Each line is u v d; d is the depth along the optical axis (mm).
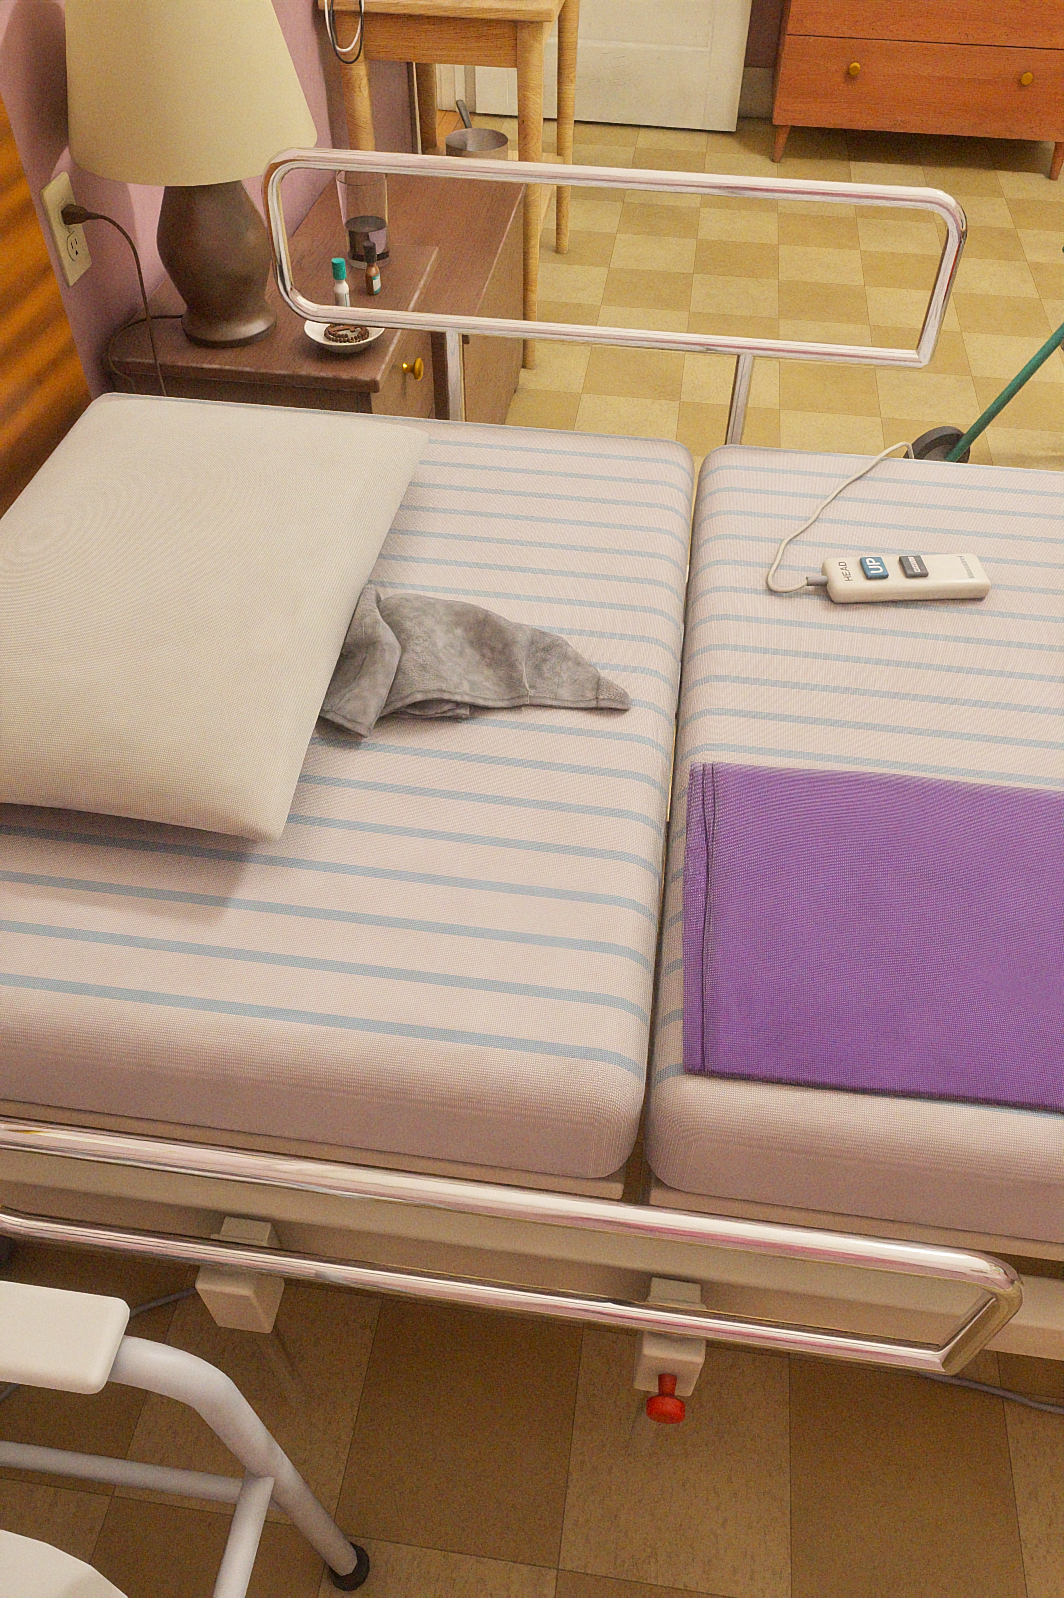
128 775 859
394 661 995
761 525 1224
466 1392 1240
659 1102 799
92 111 1299
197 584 950
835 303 3001
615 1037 809
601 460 1305
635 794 963
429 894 888
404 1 2194
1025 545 1206
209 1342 1270
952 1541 1154
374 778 970
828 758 993
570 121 2932
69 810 941
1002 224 3359
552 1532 1154
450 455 1308
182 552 978
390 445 1163
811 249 3225
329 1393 1237
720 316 2943
